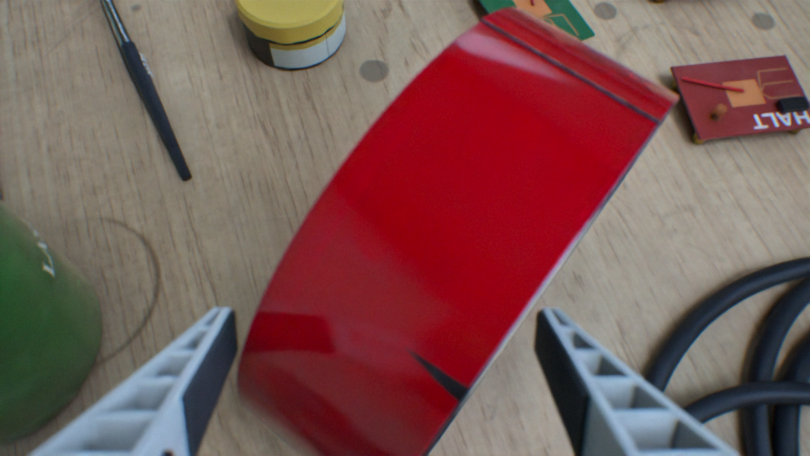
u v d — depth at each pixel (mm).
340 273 119
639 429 100
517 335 243
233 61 298
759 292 251
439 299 114
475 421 229
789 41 306
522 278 111
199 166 274
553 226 112
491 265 112
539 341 138
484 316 111
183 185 270
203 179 271
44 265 199
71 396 225
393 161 119
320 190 269
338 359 122
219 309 139
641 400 108
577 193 115
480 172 117
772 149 279
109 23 308
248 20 273
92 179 271
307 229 122
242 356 137
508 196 115
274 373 133
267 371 134
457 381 113
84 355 224
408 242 116
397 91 292
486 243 113
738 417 230
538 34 140
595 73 134
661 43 305
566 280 252
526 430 228
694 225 263
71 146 278
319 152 277
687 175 273
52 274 204
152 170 273
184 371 112
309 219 121
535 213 113
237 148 278
